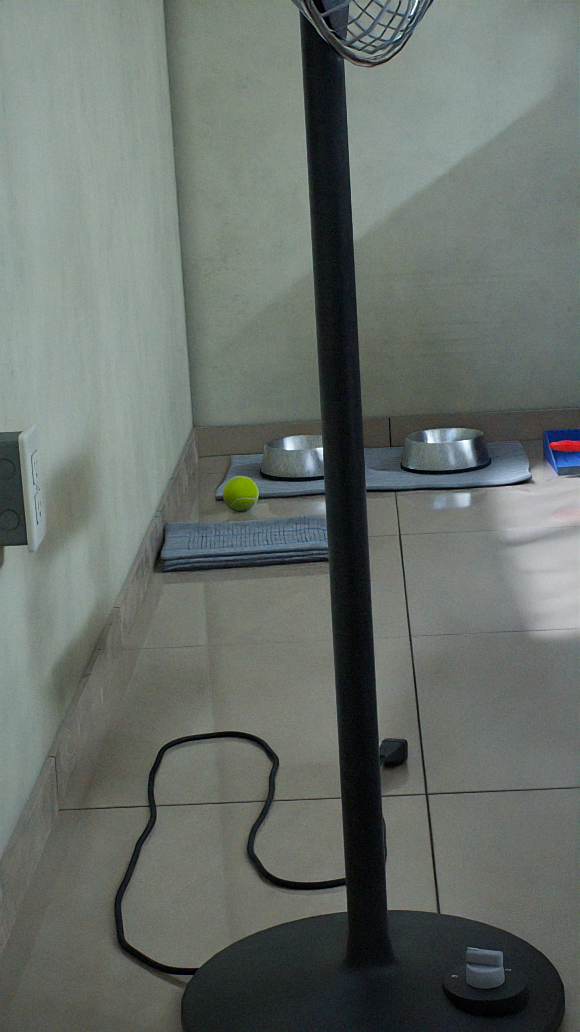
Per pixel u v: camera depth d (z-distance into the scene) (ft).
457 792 6.936
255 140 12.899
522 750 7.314
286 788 7.065
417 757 7.304
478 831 6.570
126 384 9.756
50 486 7.297
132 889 6.259
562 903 5.973
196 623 9.281
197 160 12.939
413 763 7.244
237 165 12.939
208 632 9.119
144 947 5.835
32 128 7.287
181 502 11.959
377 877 5.256
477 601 9.375
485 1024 5.099
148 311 10.917
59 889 6.293
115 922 6.020
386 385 13.246
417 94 12.802
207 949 5.797
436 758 7.282
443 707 7.855
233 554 10.300
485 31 12.699
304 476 12.275
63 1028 5.362
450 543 10.540
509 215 12.963
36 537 6.111
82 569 7.991
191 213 13.019
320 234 4.869
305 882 6.183
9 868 6.011
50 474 7.310
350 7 12.688
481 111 12.815
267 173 12.945
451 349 13.178
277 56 12.772
